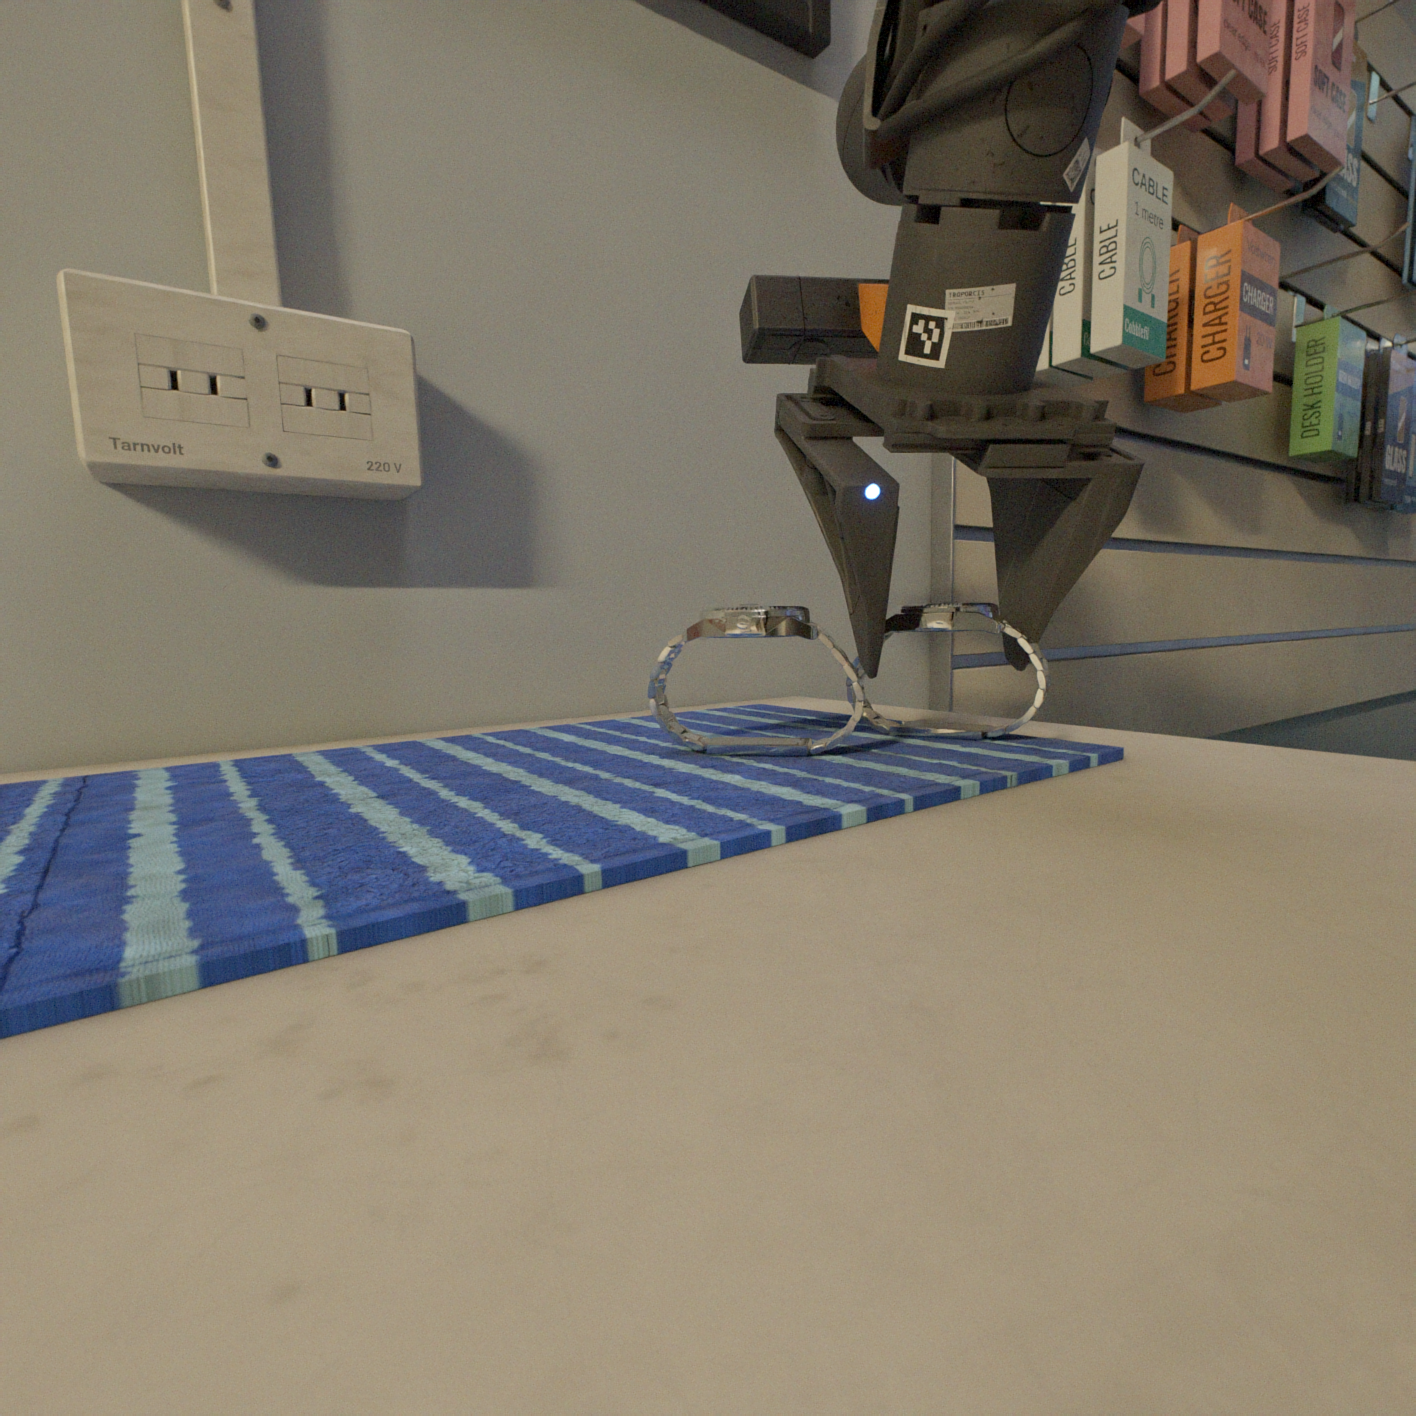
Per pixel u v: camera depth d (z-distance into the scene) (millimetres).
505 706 419
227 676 345
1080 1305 60
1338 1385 53
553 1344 58
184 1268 66
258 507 346
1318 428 853
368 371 334
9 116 290
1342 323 834
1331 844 174
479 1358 57
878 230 540
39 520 305
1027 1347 57
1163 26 630
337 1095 89
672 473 464
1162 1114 83
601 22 415
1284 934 127
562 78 406
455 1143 81
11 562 301
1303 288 897
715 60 456
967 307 251
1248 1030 99
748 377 489
